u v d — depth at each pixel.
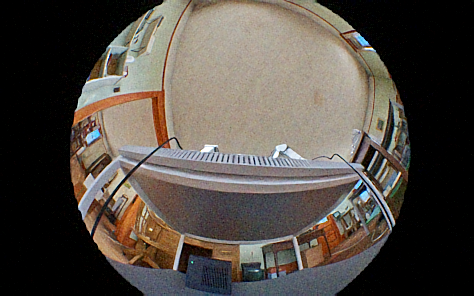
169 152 0.220
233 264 0.671
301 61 1.190
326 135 2.075
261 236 0.650
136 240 0.506
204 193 0.294
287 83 1.529
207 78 1.506
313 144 2.237
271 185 0.218
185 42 0.926
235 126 2.051
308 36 0.684
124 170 0.226
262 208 0.345
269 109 1.850
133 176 0.283
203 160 0.206
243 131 2.109
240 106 1.832
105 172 0.112
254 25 0.765
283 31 0.779
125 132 1.918
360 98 1.182
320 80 1.347
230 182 0.213
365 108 1.281
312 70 1.256
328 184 0.236
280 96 1.692
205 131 2.100
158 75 0.974
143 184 0.307
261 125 2.034
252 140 2.217
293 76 1.427
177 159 0.202
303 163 0.234
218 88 1.632
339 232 1.165
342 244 0.646
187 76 1.434
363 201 1.298
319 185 0.233
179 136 2.143
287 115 1.894
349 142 2.127
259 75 1.488
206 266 0.298
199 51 1.139
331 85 1.336
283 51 1.126
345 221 1.286
